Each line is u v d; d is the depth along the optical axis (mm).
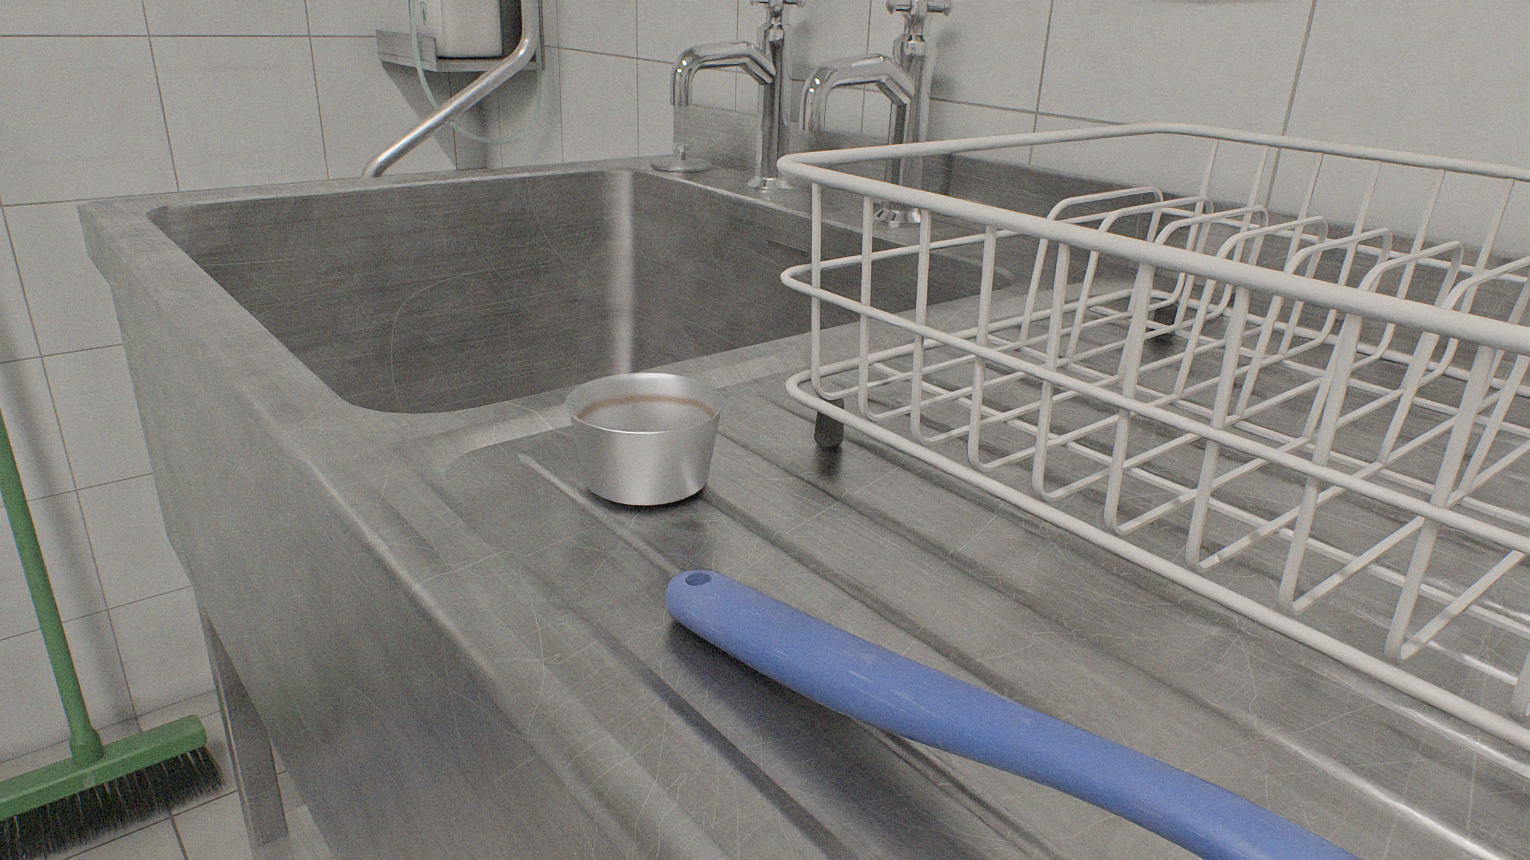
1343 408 535
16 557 1414
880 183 381
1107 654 326
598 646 310
